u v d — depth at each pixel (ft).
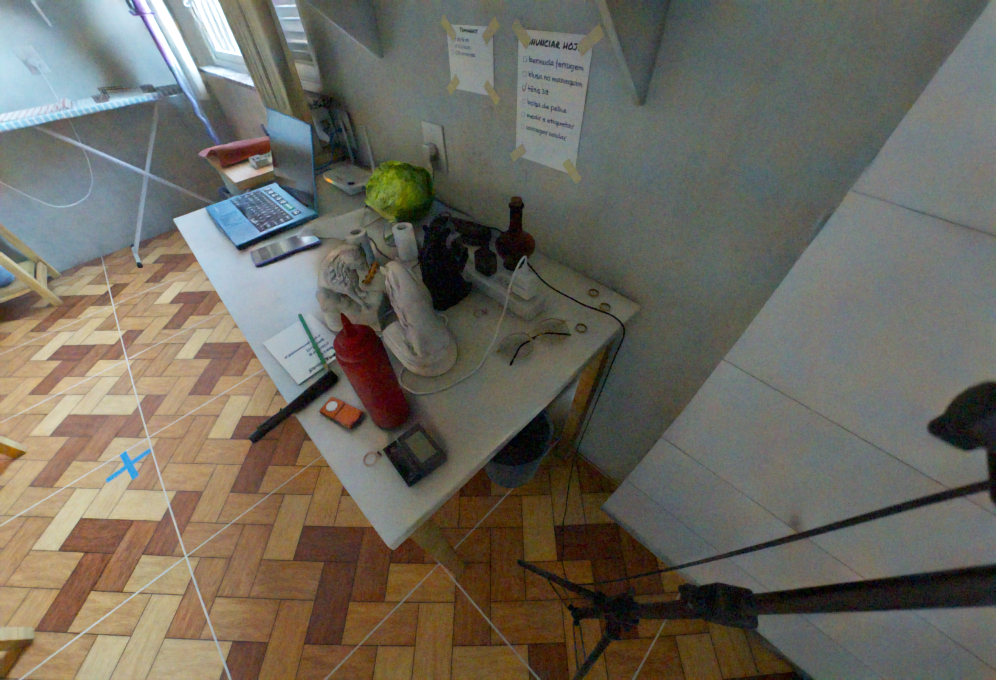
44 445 3.944
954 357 0.926
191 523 3.410
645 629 2.885
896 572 1.437
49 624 2.769
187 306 5.755
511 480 3.464
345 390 1.723
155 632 2.780
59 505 3.470
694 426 1.884
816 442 1.398
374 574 3.170
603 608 1.576
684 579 2.975
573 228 2.250
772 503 1.768
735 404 1.603
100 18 5.233
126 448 3.954
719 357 1.999
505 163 2.333
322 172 3.567
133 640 2.732
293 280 2.331
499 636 2.861
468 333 1.995
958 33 0.828
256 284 2.305
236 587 3.045
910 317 0.956
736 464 1.808
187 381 4.662
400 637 2.842
